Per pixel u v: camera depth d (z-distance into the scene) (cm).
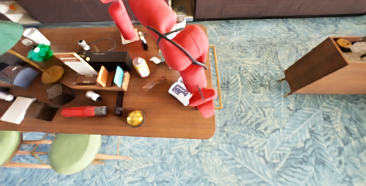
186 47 24.5
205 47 26.7
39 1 199.1
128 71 76.6
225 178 122.7
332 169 120.2
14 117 66.5
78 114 62.4
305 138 133.1
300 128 137.6
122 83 67.7
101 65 72.8
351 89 123.8
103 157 97.2
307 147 129.4
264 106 150.8
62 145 82.8
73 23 241.6
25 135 155.0
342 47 98.7
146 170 130.1
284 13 198.5
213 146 135.7
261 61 179.0
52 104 70.2
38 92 74.3
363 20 199.8
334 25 199.3
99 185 127.2
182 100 62.8
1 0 206.1
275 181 119.1
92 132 61.8
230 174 123.8
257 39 197.4
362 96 148.2
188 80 34.0
